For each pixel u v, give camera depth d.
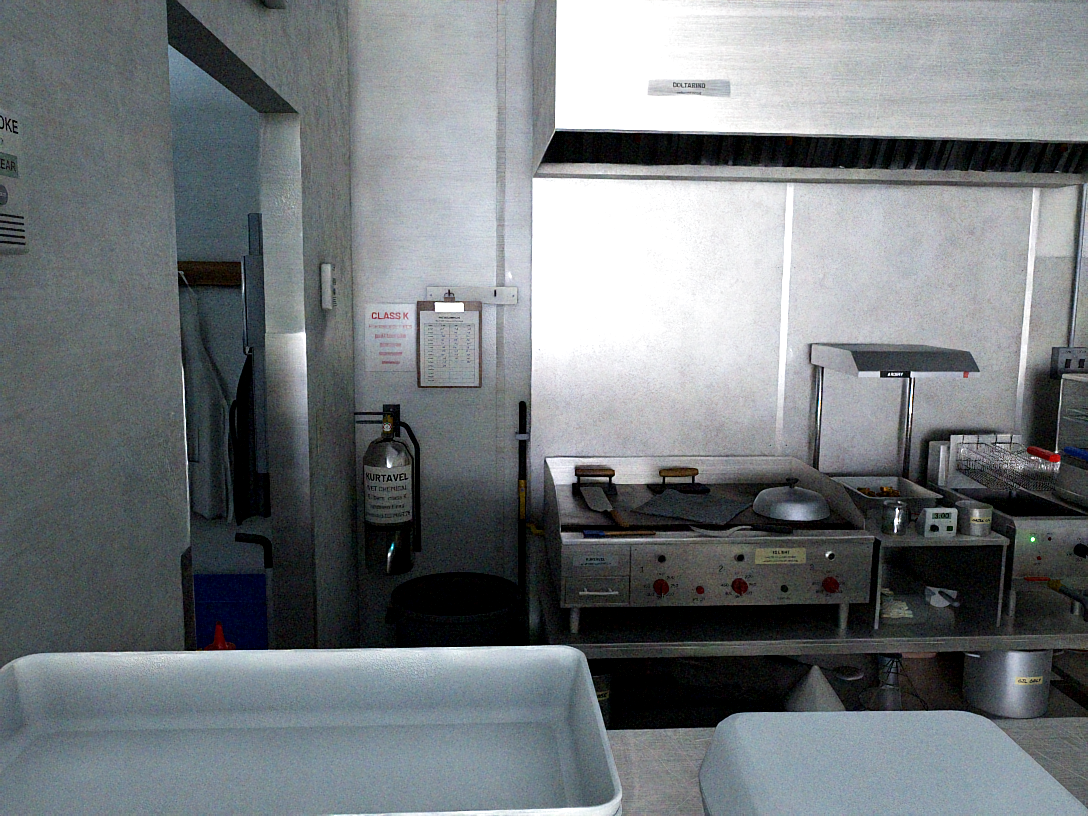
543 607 2.841
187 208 3.053
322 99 2.537
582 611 2.808
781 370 3.255
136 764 0.428
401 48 3.027
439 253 3.129
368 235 3.105
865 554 2.596
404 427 3.080
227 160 3.040
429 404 3.200
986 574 2.758
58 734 0.455
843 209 3.191
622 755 0.556
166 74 1.287
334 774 0.421
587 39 2.093
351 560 3.104
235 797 0.401
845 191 3.183
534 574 3.303
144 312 1.207
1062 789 0.380
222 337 3.121
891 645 2.614
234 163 3.043
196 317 3.050
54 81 0.950
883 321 3.257
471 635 2.838
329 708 0.474
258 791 0.406
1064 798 0.372
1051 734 0.585
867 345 3.122
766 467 3.267
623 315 3.192
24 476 0.889
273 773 0.422
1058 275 3.276
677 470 3.136
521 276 3.159
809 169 3.029
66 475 0.980
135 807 0.393
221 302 3.104
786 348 3.247
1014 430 3.345
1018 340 3.300
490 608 3.210
